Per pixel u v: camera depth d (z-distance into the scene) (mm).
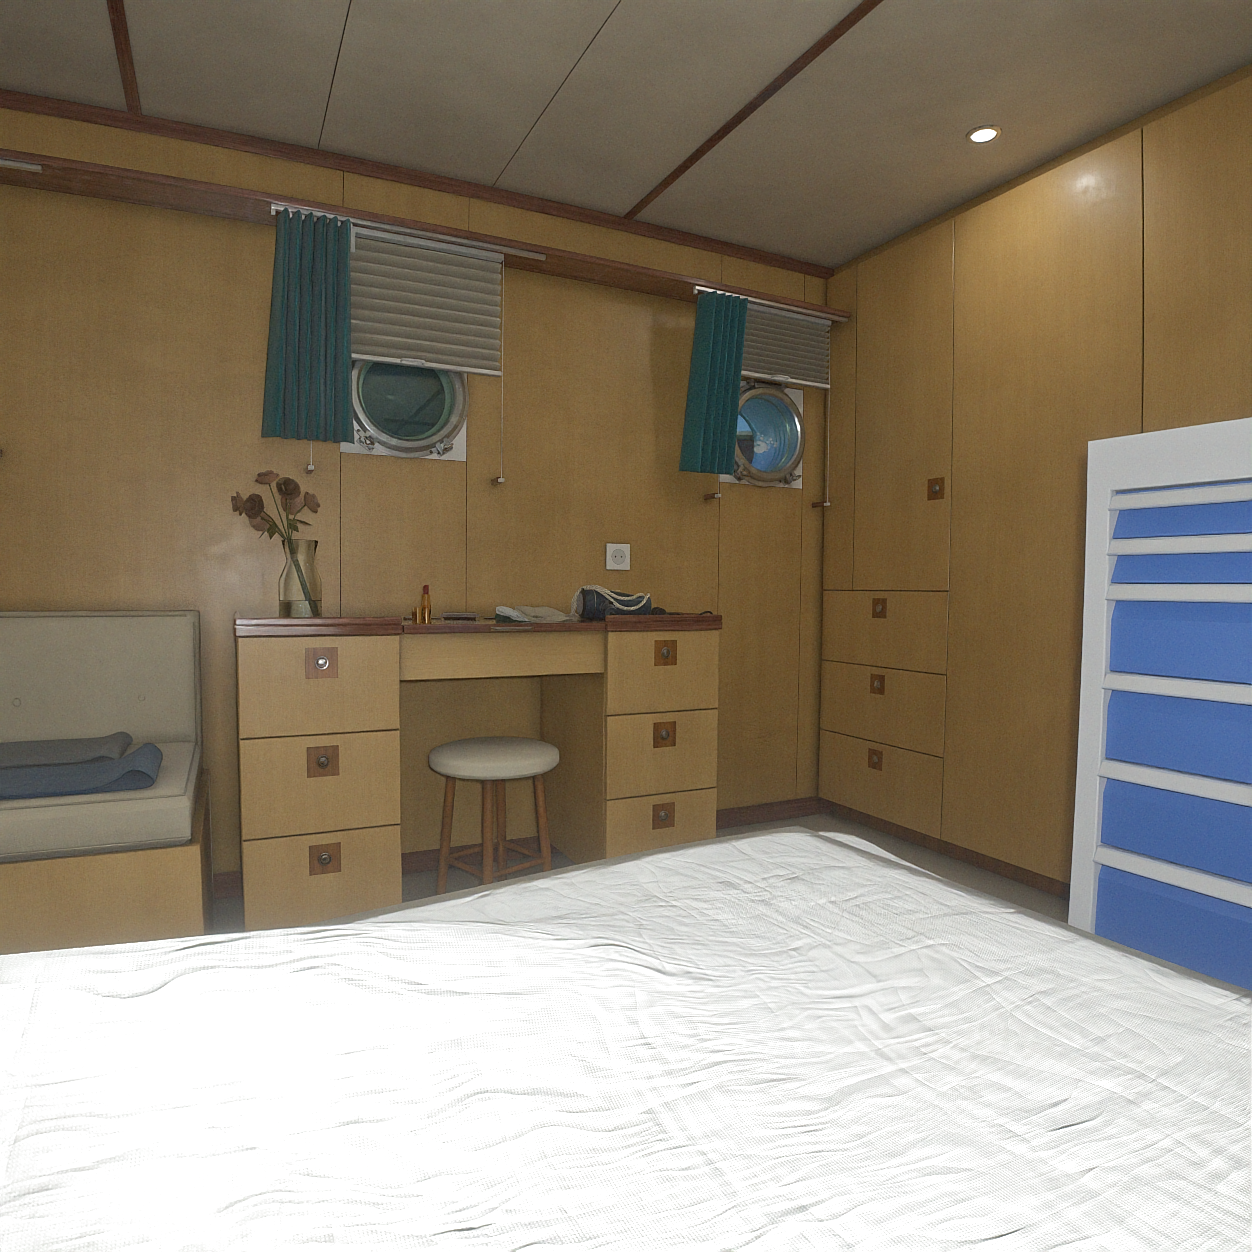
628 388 2590
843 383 2848
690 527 2718
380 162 2206
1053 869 2125
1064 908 2098
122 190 1875
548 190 2374
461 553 2373
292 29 1644
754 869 542
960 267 2371
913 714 2577
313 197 2137
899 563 2624
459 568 2372
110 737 1799
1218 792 779
